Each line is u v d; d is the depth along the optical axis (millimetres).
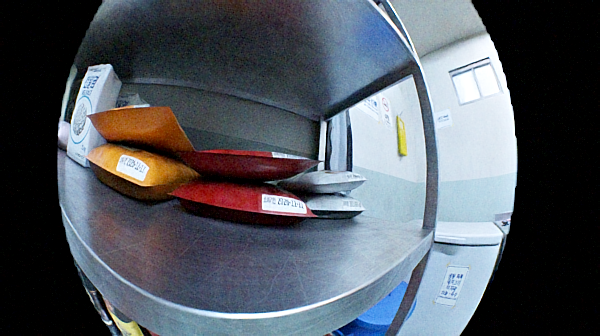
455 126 701
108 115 85
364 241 159
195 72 403
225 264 84
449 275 289
